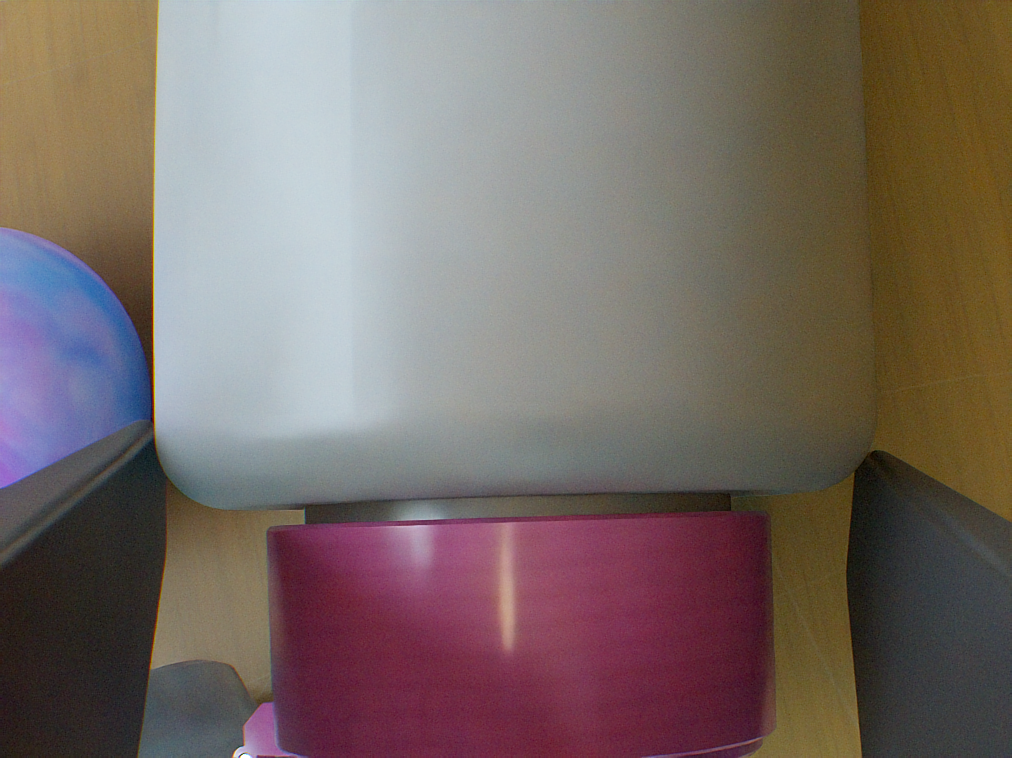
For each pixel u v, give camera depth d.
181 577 0.181
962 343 0.171
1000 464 0.171
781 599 0.173
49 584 0.112
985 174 0.171
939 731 0.125
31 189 0.183
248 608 0.180
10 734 0.105
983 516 0.130
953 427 0.172
